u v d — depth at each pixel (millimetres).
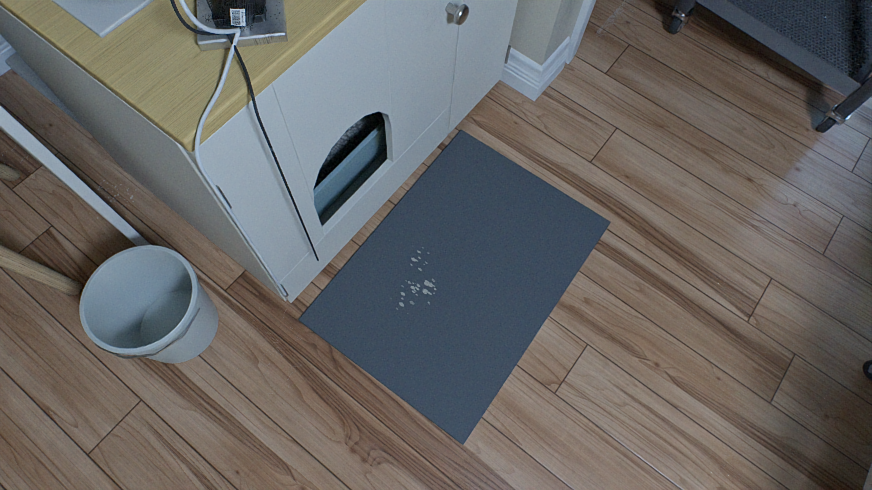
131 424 972
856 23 1225
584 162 1220
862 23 1226
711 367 1051
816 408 1028
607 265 1126
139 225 1121
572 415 1007
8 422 966
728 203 1193
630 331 1073
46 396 985
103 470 941
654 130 1261
